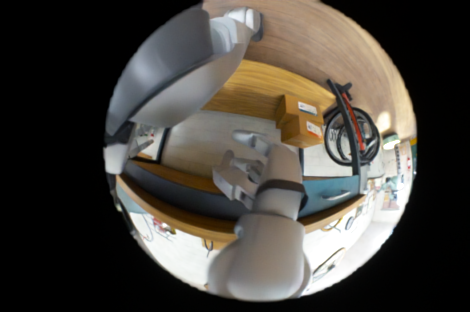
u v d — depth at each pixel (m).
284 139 0.582
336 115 0.813
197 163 0.655
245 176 0.089
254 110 0.750
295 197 0.058
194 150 0.675
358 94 0.476
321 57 0.343
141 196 0.073
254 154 0.787
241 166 0.158
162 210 0.087
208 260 0.355
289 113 0.488
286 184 0.057
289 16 0.135
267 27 0.229
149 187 0.111
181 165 0.610
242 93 0.564
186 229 0.088
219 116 0.809
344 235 0.709
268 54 0.416
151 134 0.524
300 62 0.432
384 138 0.801
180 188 0.142
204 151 0.696
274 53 0.403
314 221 0.148
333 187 0.215
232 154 0.124
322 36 0.198
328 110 0.841
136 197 0.060
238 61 0.093
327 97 0.469
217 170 0.085
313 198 0.192
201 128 0.739
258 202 0.057
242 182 0.080
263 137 0.130
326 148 0.946
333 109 0.799
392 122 0.428
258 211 0.052
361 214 0.917
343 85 0.478
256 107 0.708
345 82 0.442
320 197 0.197
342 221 0.780
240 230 0.061
